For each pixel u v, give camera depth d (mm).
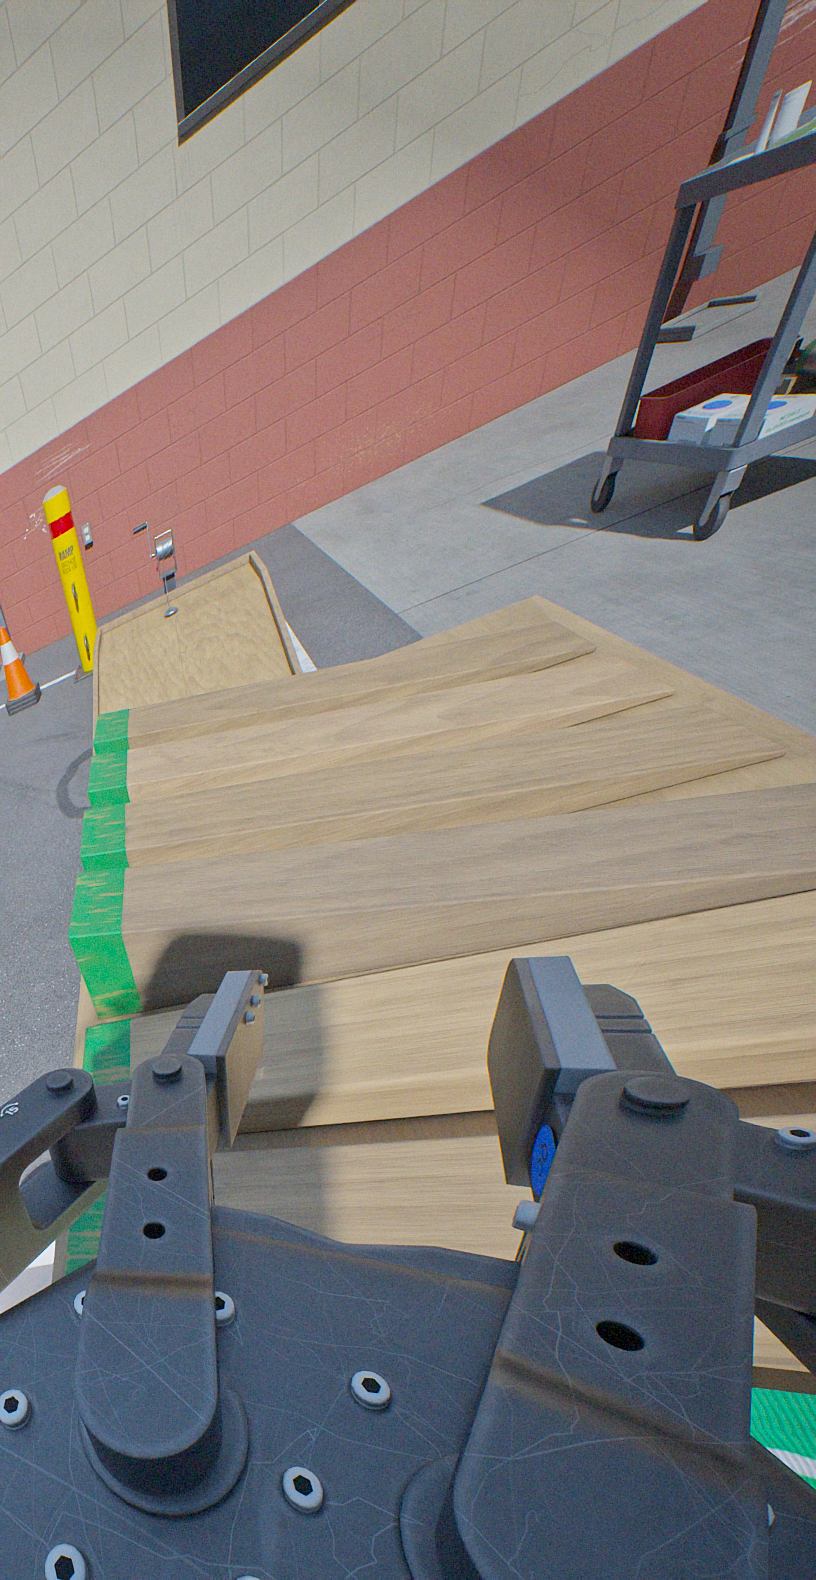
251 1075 117
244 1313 56
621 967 274
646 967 269
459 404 3918
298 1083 307
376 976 330
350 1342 51
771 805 321
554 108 3096
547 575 2290
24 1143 88
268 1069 321
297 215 3458
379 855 376
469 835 367
